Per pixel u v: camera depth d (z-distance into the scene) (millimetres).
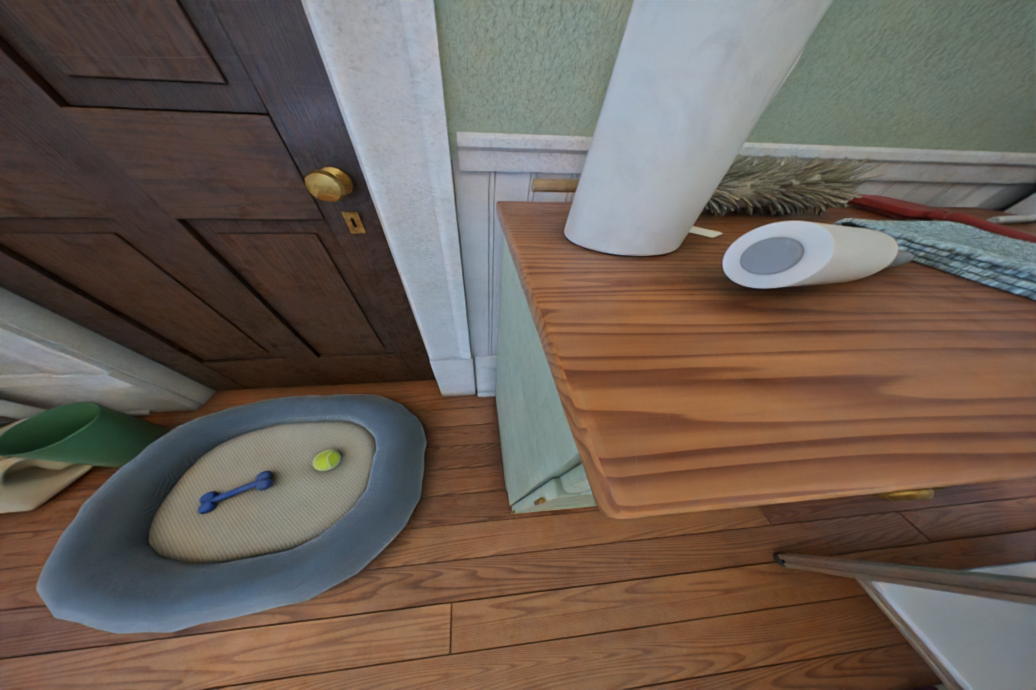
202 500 657
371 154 360
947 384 134
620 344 150
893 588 485
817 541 700
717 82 154
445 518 713
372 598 590
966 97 375
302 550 557
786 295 202
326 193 412
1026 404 125
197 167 416
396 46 283
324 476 728
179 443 722
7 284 558
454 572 629
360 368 957
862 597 617
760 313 181
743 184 342
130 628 475
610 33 297
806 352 150
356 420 820
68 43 311
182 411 940
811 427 112
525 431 352
